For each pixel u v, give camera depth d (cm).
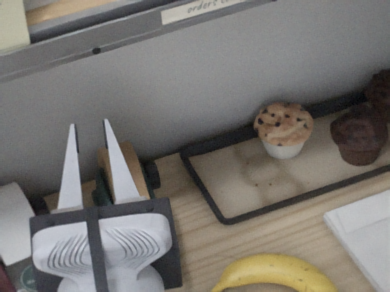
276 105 148.7
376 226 139.1
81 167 151.6
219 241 140.9
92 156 151.2
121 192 84.2
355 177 146.0
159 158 156.5
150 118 151.4
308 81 159.4
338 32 156.1
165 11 101.0
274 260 133.1
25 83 139.4
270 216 143.7
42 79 140.1
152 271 75.8
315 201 145.3
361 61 161.4
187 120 154.4
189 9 102.0
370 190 146.2
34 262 71.8
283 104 149.9
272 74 155.7
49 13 99.6
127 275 73.4
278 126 147.1
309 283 130.7
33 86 140.2
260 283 135.1
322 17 153.2
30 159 147.1
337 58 159.0
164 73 147.7
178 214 145.0
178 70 148.3
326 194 146.2
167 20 101.7
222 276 133.7
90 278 73.1
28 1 99.5
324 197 145.8
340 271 135.8
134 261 72.7
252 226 142.5
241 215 141.8
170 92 150.1
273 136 147.7
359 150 145.7
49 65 99.4
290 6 149.6
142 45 143.4
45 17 99.2
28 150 146.0
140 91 147.8
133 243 71.4
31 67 98.7
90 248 71.0
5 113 140.9
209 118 155.9
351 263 136.7
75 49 99.5
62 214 80.6
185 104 152.5
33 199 136.6
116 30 100.1
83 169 152.0
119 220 72.2
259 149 153.0
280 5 148.8
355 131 145.1
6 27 95.8
